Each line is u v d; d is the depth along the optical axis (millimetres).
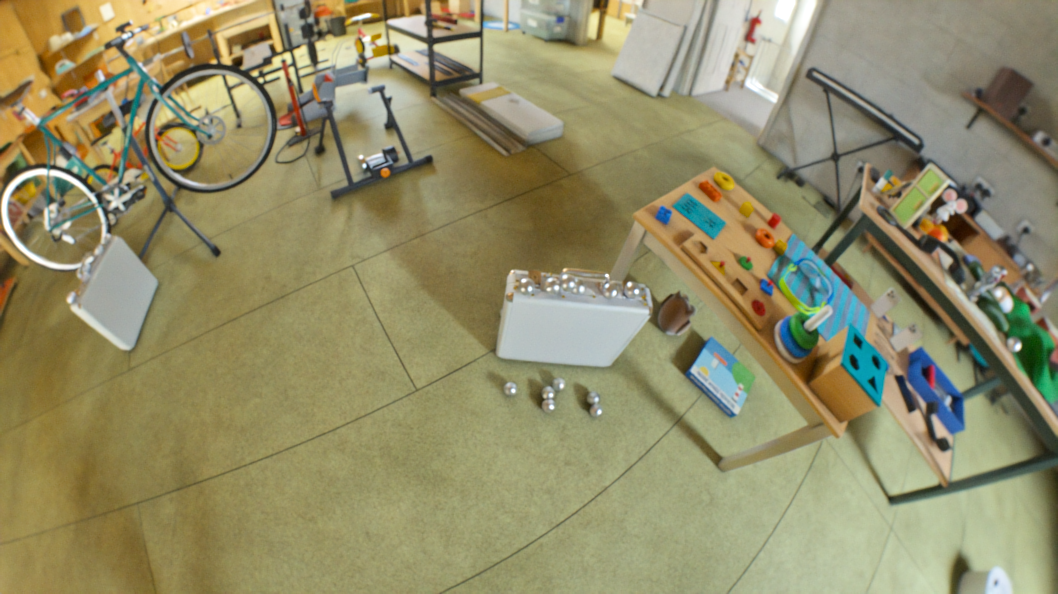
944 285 350
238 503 775
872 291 1161
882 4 781
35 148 2041
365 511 806
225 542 681
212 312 1249
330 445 937
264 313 1253
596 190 1696
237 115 2406
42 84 2125
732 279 686
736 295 655
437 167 1829
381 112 2300
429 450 938
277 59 3678
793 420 837
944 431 393
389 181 1762
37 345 1035
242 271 1395
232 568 629
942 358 761
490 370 1108
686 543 661
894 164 1137
